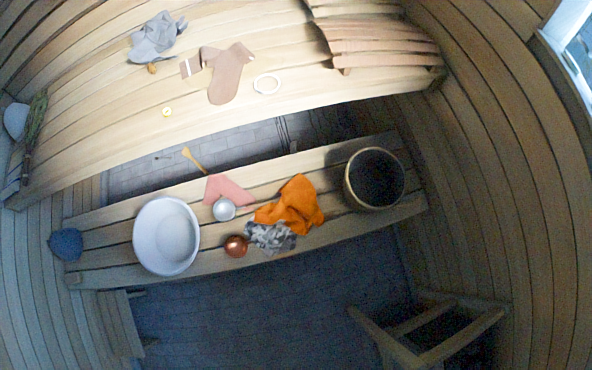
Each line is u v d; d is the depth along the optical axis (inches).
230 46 24.56
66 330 24.65
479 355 19.28
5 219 18.25
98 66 25.45
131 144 21.28
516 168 16.86
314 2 23.90
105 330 36.63
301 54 23.85
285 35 25.00
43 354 14.92
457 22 18.28
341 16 26.50
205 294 49.84
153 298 48.92
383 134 40.43
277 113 24.97
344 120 63.77
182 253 34.11
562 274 9.84
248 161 60.18
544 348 9.06
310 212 35.75
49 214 31.78
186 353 44.50
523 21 9.65
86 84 24.38
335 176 38.03
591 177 6.87
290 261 52.46
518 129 15.50
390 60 21.44
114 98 22.94
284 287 50.57
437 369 18.40
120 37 27.28
